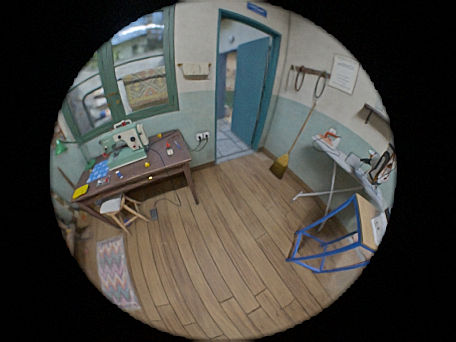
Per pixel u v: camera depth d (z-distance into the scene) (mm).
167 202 1286
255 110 1697
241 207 1304
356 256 580
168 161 739
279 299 532
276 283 665
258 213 1249
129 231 933
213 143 1509
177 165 789
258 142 1980
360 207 337
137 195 1301
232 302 558
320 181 1222
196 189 1477
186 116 1078
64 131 356
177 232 1035
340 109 707
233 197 1404
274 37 745
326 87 735
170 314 397
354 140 674
